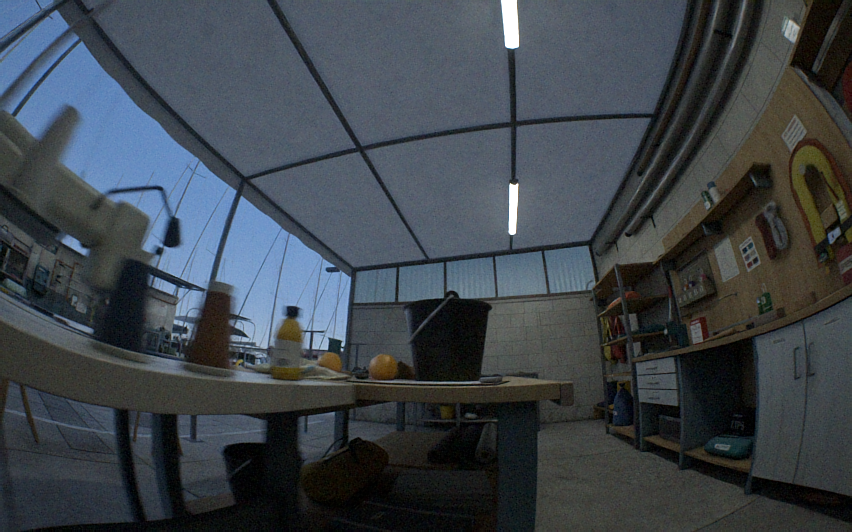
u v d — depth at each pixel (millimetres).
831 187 523
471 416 3735
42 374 67
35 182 99
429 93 2190
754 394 1136
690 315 2080
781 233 998
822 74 356
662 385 1662
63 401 1044
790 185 848
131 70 1363
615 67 1868
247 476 683
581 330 4368
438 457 1662
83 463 514
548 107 2336
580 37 1664
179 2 1056
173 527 154
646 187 2642
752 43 799
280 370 422
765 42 681
